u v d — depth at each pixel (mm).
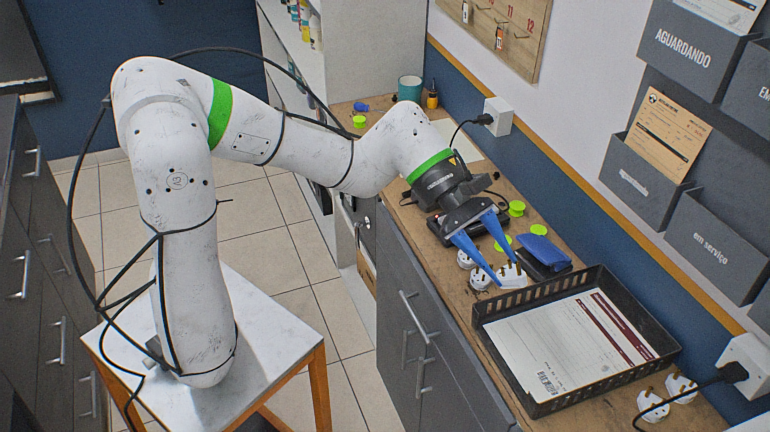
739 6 858
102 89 2933
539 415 1080
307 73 2232
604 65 1176
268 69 2996
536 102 1429
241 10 2949
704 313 1082
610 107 1189
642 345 1216
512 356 1192
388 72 1955
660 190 1049
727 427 1084
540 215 1532
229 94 955
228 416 1160
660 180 1043
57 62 2778
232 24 2976
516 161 1581
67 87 2865
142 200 796
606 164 1169
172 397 1191
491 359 1191
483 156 1728
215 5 2887
